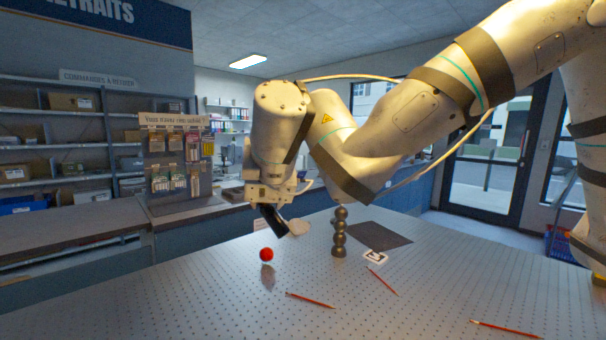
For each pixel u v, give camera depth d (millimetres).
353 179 323
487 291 809
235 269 896
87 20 2463
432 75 296
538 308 737
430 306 734
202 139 1435
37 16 2231
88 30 2480
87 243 2480
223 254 997
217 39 4114
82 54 2477
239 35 3904
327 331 635
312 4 2854
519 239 3068
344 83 5261
